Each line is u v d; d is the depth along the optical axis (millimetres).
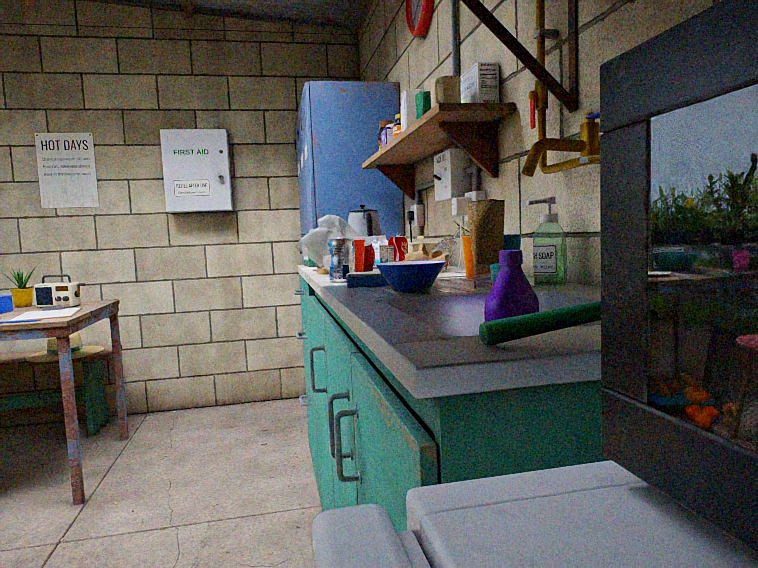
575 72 1072
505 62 1383
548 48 1176
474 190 1581
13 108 2993
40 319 2145
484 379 492
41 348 3121
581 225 1093
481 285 1162
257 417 3105
